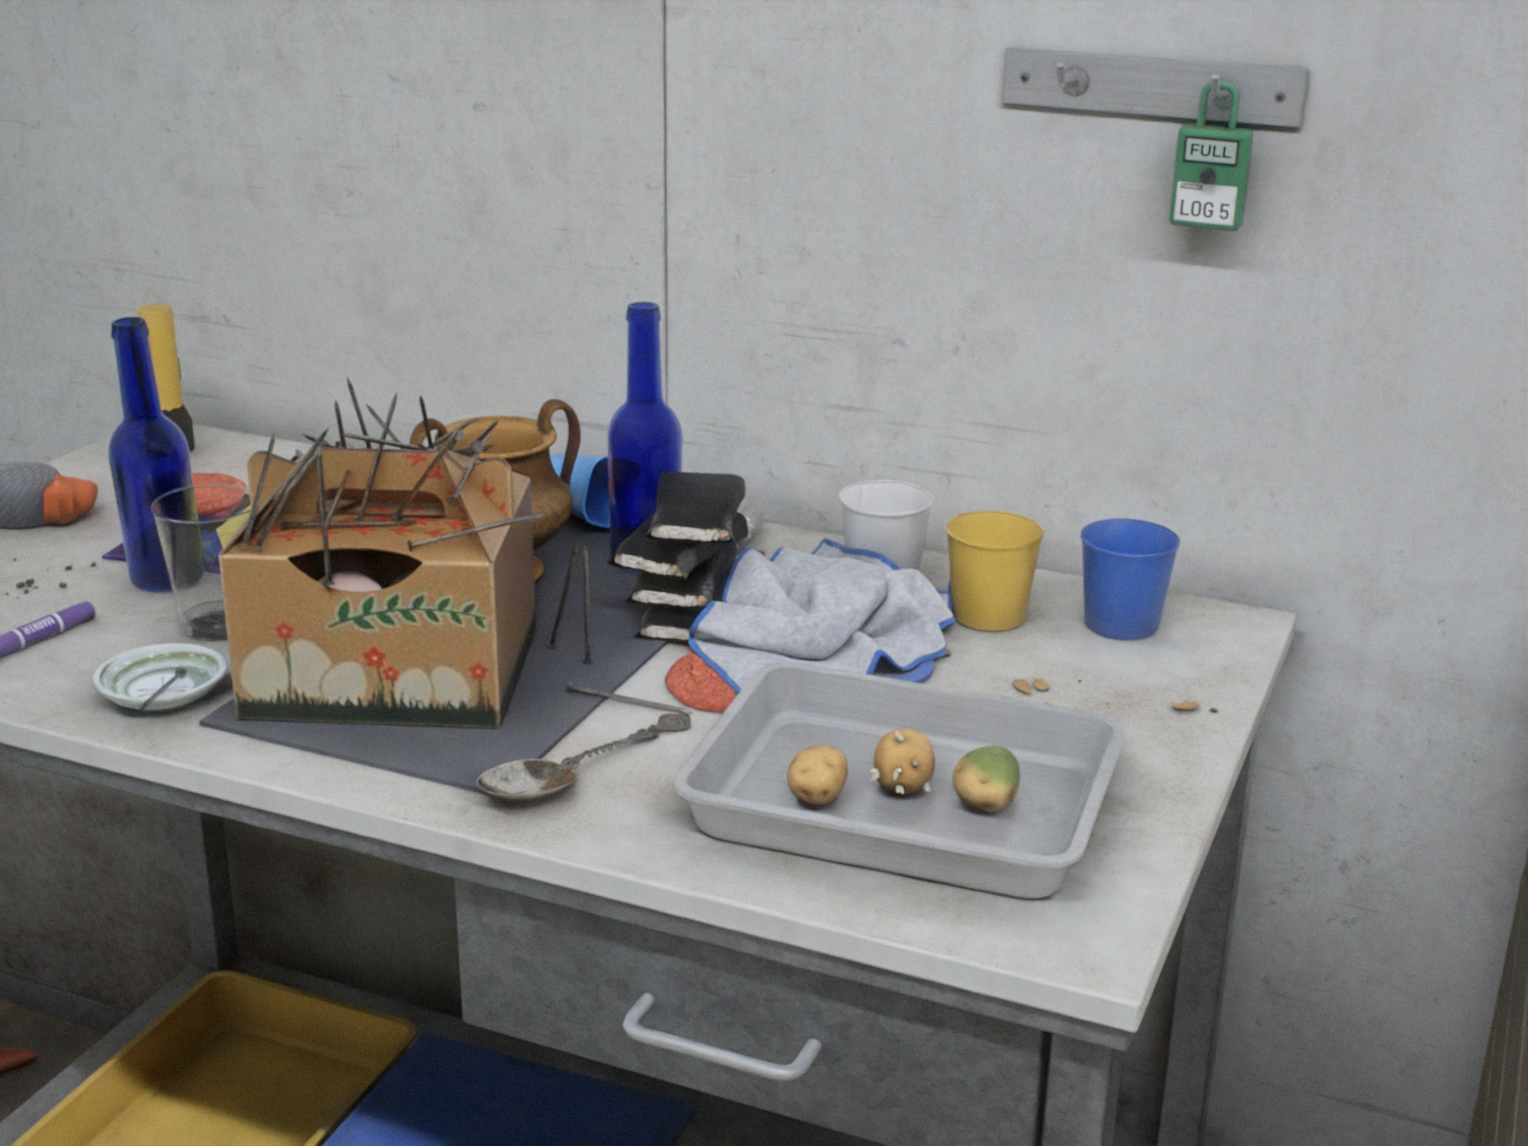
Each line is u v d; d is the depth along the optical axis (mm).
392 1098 1838
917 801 1308
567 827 1277
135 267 1998
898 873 1225
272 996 2113
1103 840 1270
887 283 1670
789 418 1758
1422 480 1549
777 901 1198
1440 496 1548
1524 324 1474
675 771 1348
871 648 1473
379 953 2231
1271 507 1607
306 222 1891
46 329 2079
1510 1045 1277
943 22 1567
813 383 1735
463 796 1313
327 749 1363
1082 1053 1159
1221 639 1560
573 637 1538
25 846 2414
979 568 1539
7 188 2028
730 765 1331
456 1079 1866
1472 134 1439
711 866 1235
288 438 2001
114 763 1375
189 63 1877
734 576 1554
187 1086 2041
